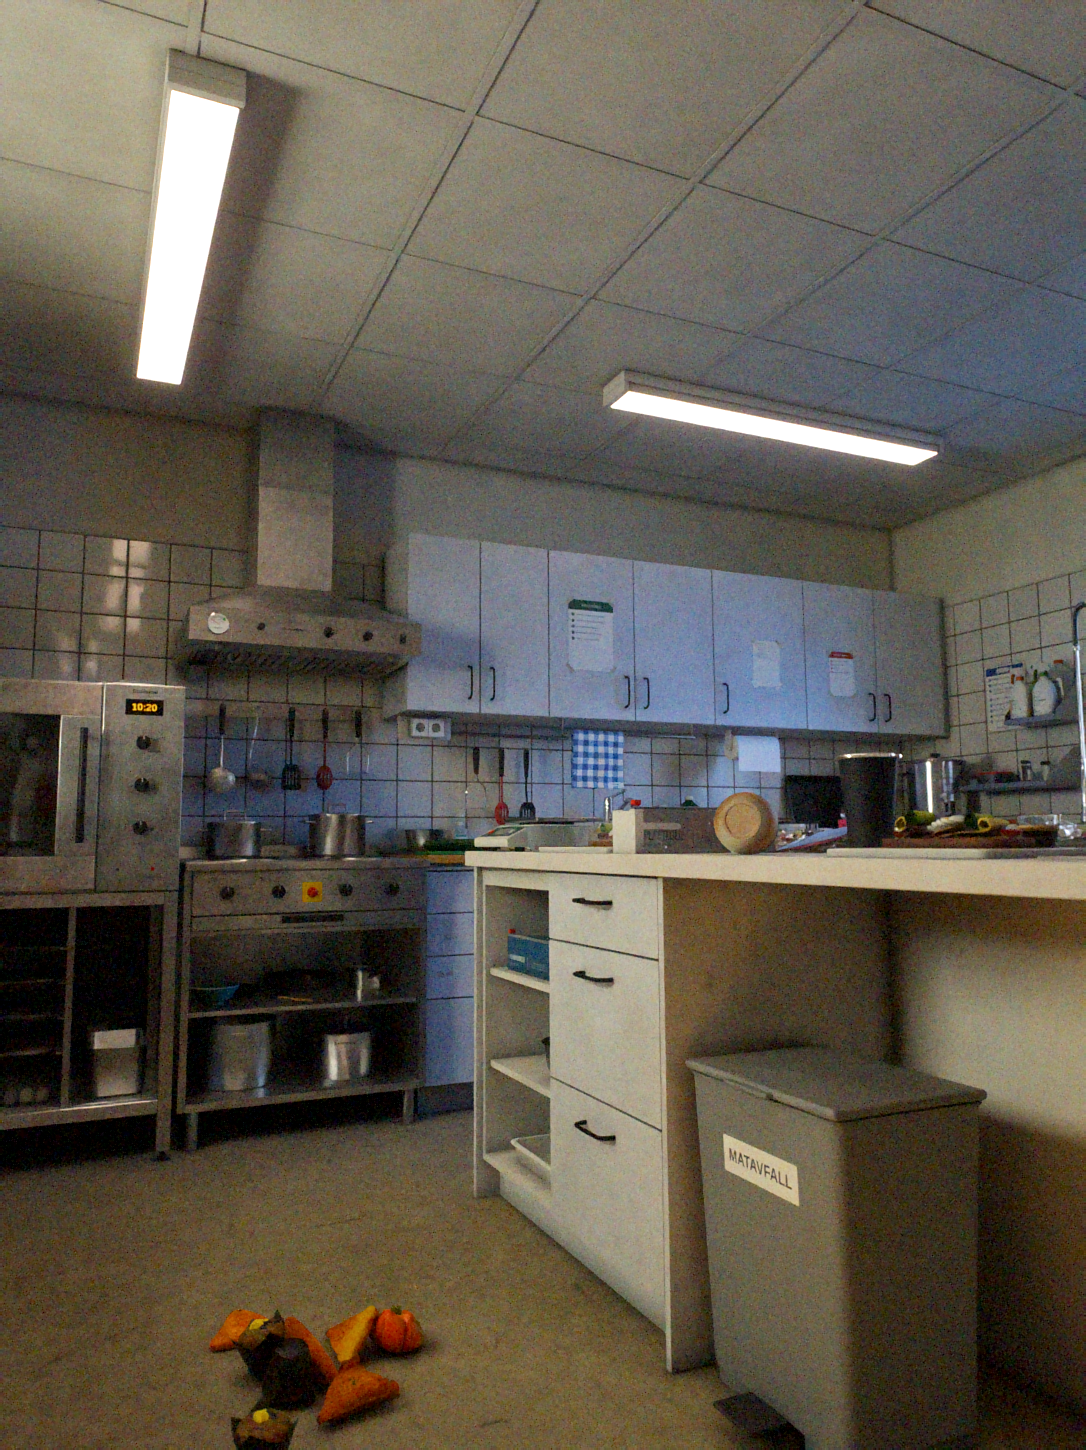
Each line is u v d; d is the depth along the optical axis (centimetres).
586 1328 198.6
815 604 475.8
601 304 315.1
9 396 375.7
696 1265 185.8
